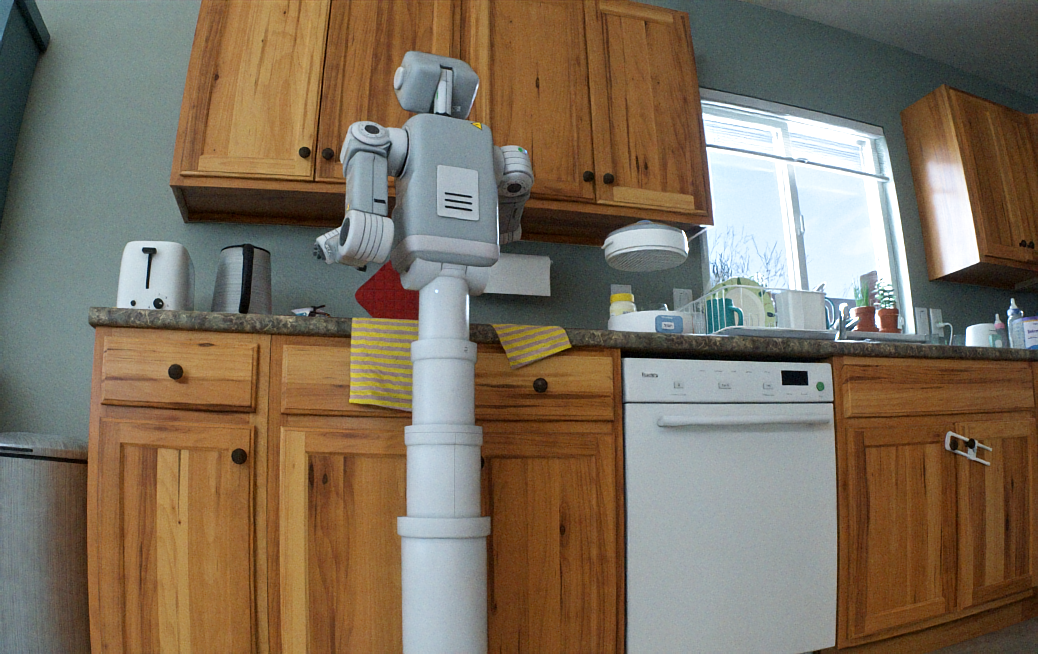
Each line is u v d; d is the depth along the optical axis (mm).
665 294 2508
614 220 2295
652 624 1646
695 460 1751
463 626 1242
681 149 2265
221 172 1908
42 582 1513
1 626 1455
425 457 1308
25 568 1499
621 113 2239
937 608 1828
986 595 1884
